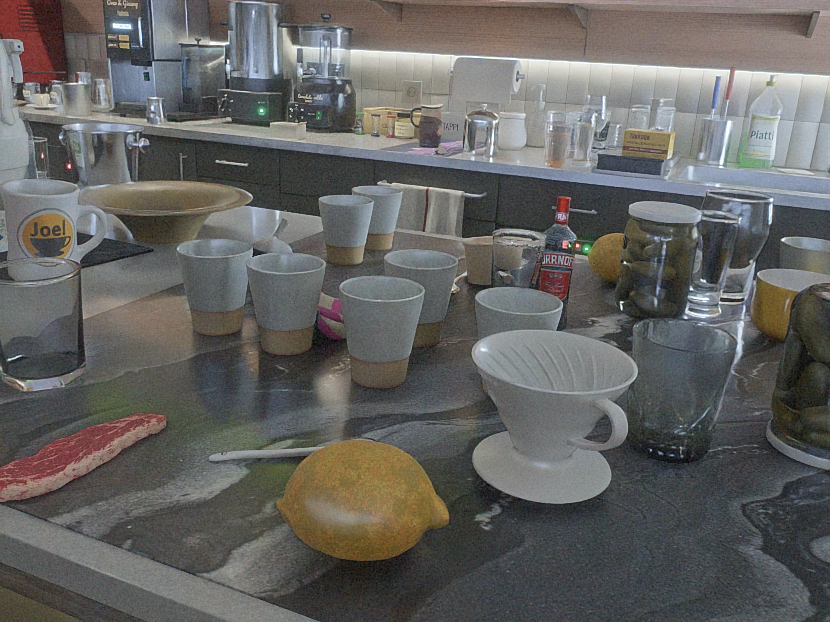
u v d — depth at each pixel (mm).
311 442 615
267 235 1272
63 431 611
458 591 454
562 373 594
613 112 2674
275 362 765
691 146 2610
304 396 694
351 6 2938
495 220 2335
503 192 2299
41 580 504
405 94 2953
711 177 2427
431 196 2325
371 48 2954
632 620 438
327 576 461
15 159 1168
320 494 446
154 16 2813
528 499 531
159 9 2830
